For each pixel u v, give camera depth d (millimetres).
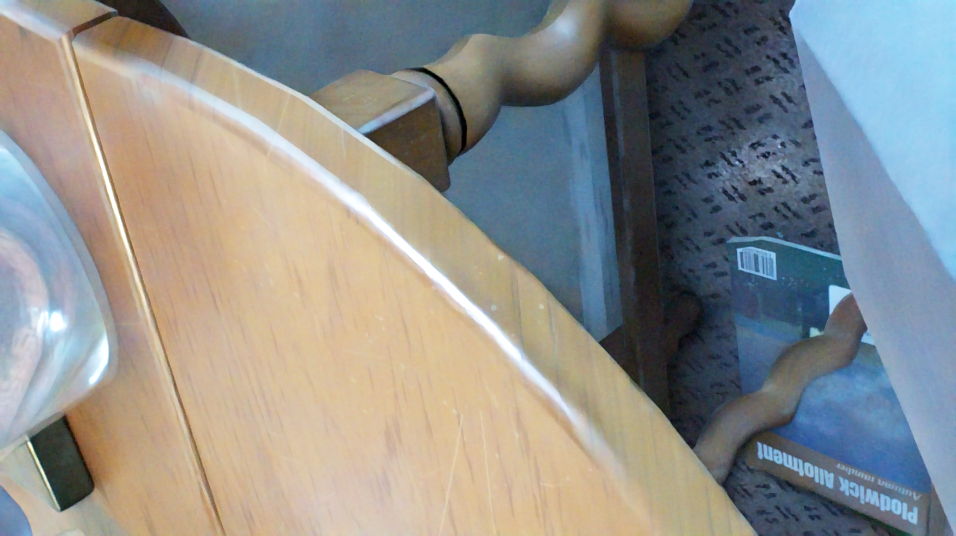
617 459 263
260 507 401
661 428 270
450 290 274
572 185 1272
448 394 291
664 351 1302
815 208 1185
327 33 1011
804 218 1200
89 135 363
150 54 328
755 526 1460
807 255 1182
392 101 481
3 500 76
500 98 515
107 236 386
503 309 273
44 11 358
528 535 296
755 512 1448
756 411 714
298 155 294
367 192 286
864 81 51
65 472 503
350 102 485
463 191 1173
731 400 720
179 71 320
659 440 269
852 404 1231
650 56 1240
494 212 1211
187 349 383
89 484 512
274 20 972
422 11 1073
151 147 337
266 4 962
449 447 302
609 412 268
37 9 359
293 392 346
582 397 268
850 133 53
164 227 354
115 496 503
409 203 286
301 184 293
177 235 351
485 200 1197
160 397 417
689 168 1273
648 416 270
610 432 265
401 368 300
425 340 287
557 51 539
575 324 277
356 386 320
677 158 1278
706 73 1201
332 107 483
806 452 1309
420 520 330
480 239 283
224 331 358
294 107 305
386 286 288
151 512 480
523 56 534
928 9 51
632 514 264
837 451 1274
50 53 355
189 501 444
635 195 1189
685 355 1408
